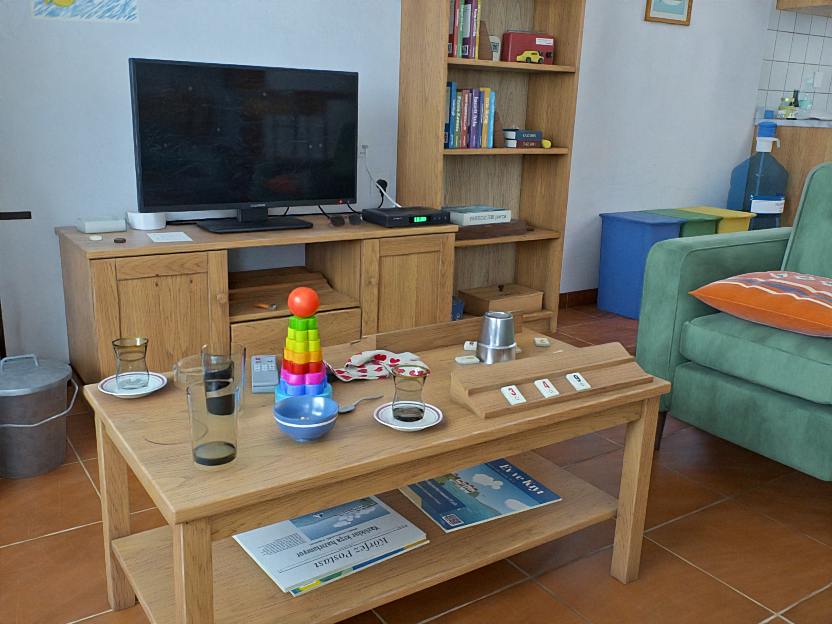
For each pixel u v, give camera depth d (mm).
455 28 2701
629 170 3753
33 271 2376
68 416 2280
